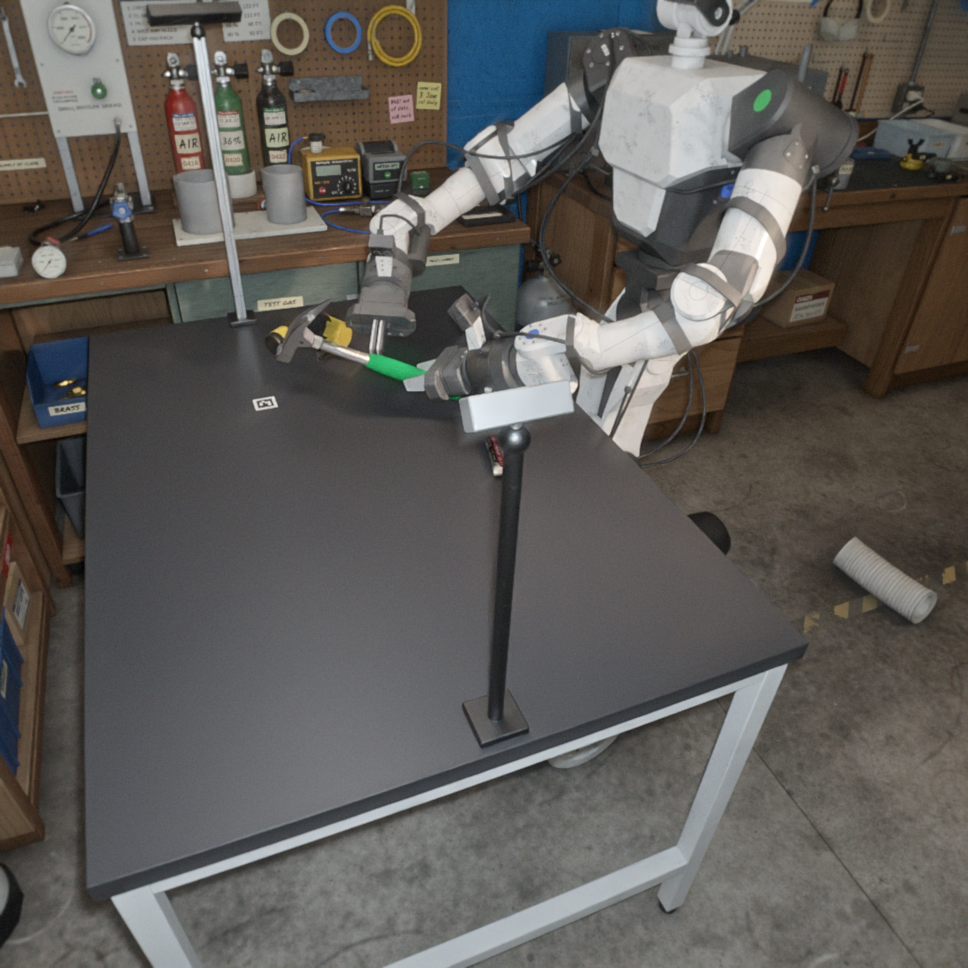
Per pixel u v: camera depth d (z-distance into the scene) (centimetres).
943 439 291.0
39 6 170.5
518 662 94.6
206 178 188.2
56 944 137.2
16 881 144.0
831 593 220.1
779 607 215.0
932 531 244.8
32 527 198.9
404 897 147.3
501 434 63.3
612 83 123.3
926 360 309.1
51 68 178.4
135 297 234.6
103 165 209.5
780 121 99.8
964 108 292.7
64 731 174.6
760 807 164.9
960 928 144.1
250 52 207.3
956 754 176.6
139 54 197.6
